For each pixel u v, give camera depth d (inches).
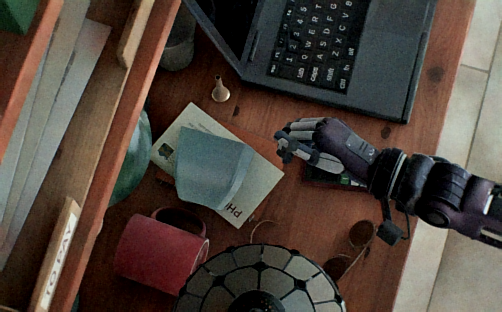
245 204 55.92
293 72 57.71
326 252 55.54
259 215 55.84
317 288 44.15
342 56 57.87
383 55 57.80
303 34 58.33
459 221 49.81
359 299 54.76
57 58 35.14
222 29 54.00
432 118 57.43
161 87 58.54
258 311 41.17
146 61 35.37
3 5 22.70
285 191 56.57
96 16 35.70
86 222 33.86
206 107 58.10
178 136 57.14
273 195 56.53
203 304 43.58
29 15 23.98
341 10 58.62
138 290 55.33
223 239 55.95
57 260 32.56
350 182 56.00
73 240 33.70
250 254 44.80
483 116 88.24
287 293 43.17
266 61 57.96
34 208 33.85
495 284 84.14
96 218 33.94
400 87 57.23
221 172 53.23
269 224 56.09
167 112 58.10
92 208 33.98
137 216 53.87
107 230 56.32
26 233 33.62
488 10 90.99
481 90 88.90
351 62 57.71
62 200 33.89
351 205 56.21
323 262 55.39
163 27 35.72
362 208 56.14
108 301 55.22
